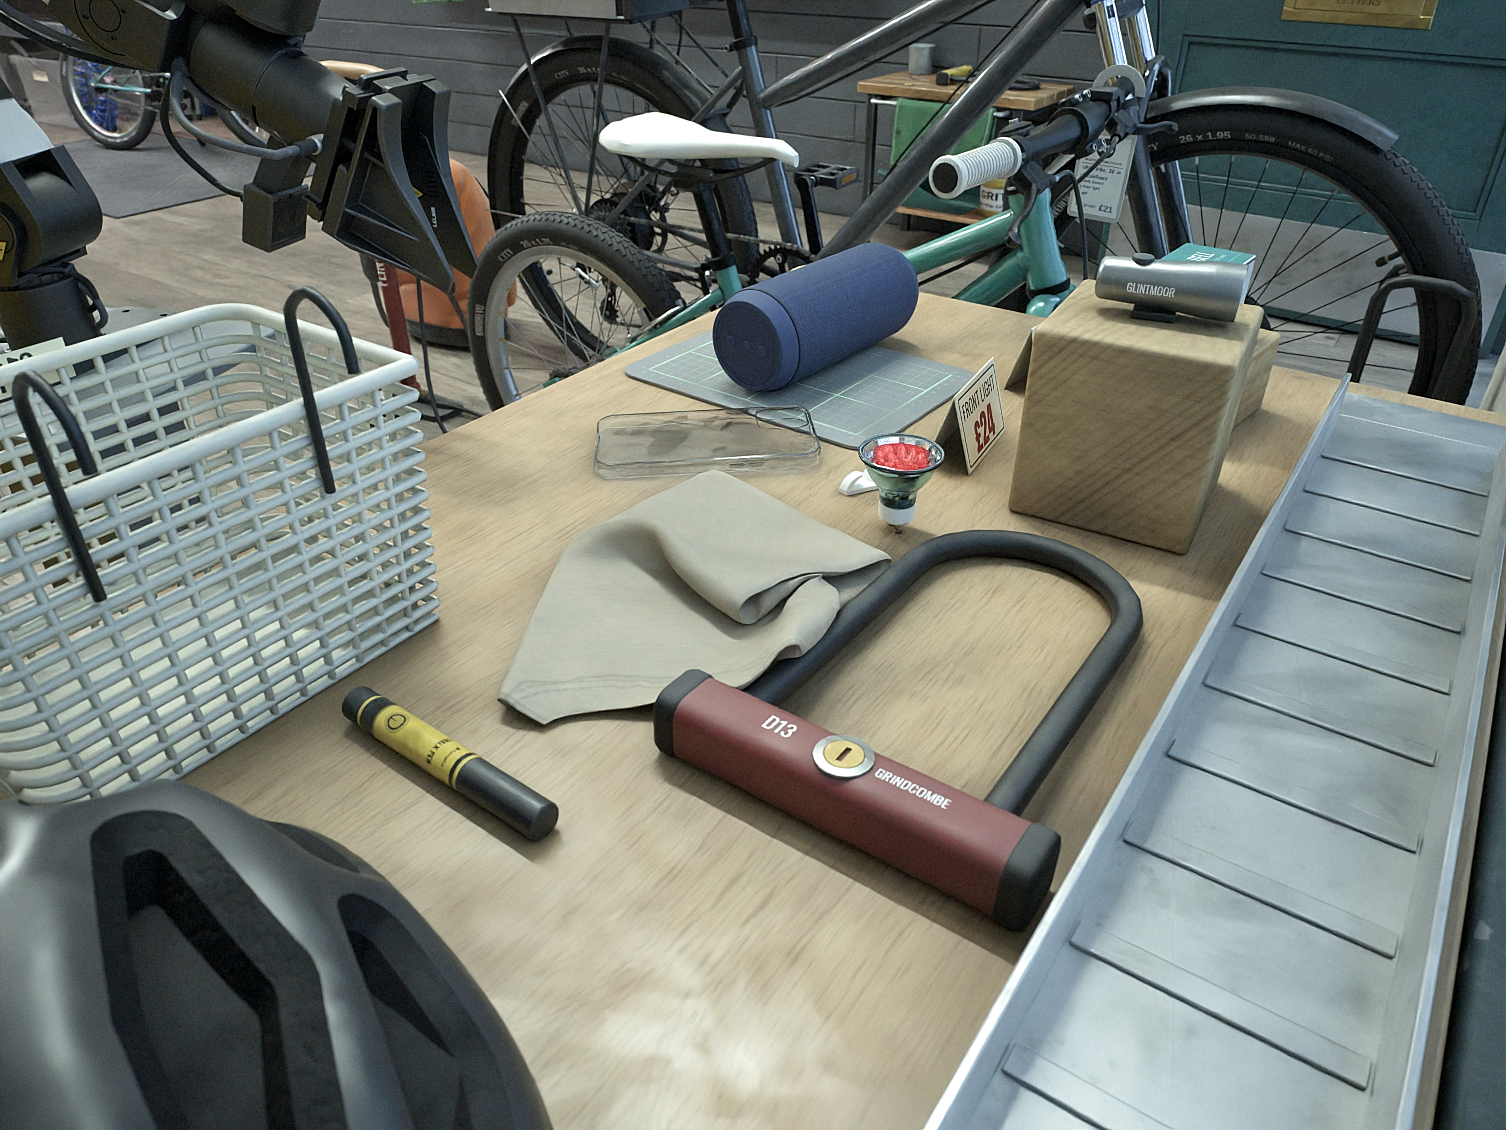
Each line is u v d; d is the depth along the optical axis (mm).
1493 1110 323
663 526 567
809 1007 356
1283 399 793
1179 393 557
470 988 291
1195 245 740
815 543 590
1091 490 610
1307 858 406
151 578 408
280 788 444
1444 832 370
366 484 479
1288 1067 332
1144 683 504
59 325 768
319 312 2612
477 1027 280
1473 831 423
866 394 793
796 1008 356
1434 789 430
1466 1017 352
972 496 663
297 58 649
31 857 253
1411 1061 290
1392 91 2225
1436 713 478
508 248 1519
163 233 3260
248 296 2723
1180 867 402
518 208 2143
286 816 431
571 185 1930
